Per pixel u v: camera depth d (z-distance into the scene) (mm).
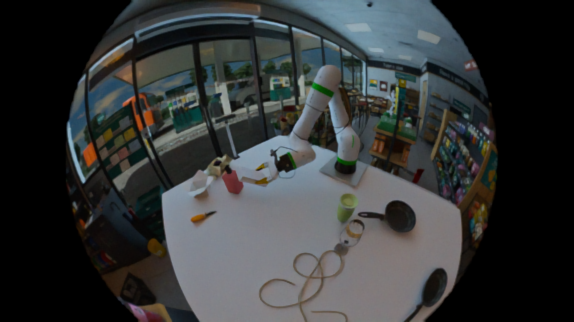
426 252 234
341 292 270
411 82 3345
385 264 303
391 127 1111
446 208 335
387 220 442
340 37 2645
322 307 234
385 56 3476
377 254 356
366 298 213
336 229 511
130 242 580
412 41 1186
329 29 2222
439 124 2107
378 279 262
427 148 2310
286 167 696
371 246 397
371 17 1099
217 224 580
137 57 527
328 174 824
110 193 579
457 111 824
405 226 405
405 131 1040
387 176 732
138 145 881
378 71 4382
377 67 4297
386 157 1267
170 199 724
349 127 803
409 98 3785
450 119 1078
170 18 433
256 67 1635
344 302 230
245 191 781
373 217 473
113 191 659
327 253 423
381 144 1298
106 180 578
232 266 398
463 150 582
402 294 145
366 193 653
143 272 549
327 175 834
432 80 1716
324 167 881
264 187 799
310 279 342
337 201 646
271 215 622
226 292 294
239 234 535
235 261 419
